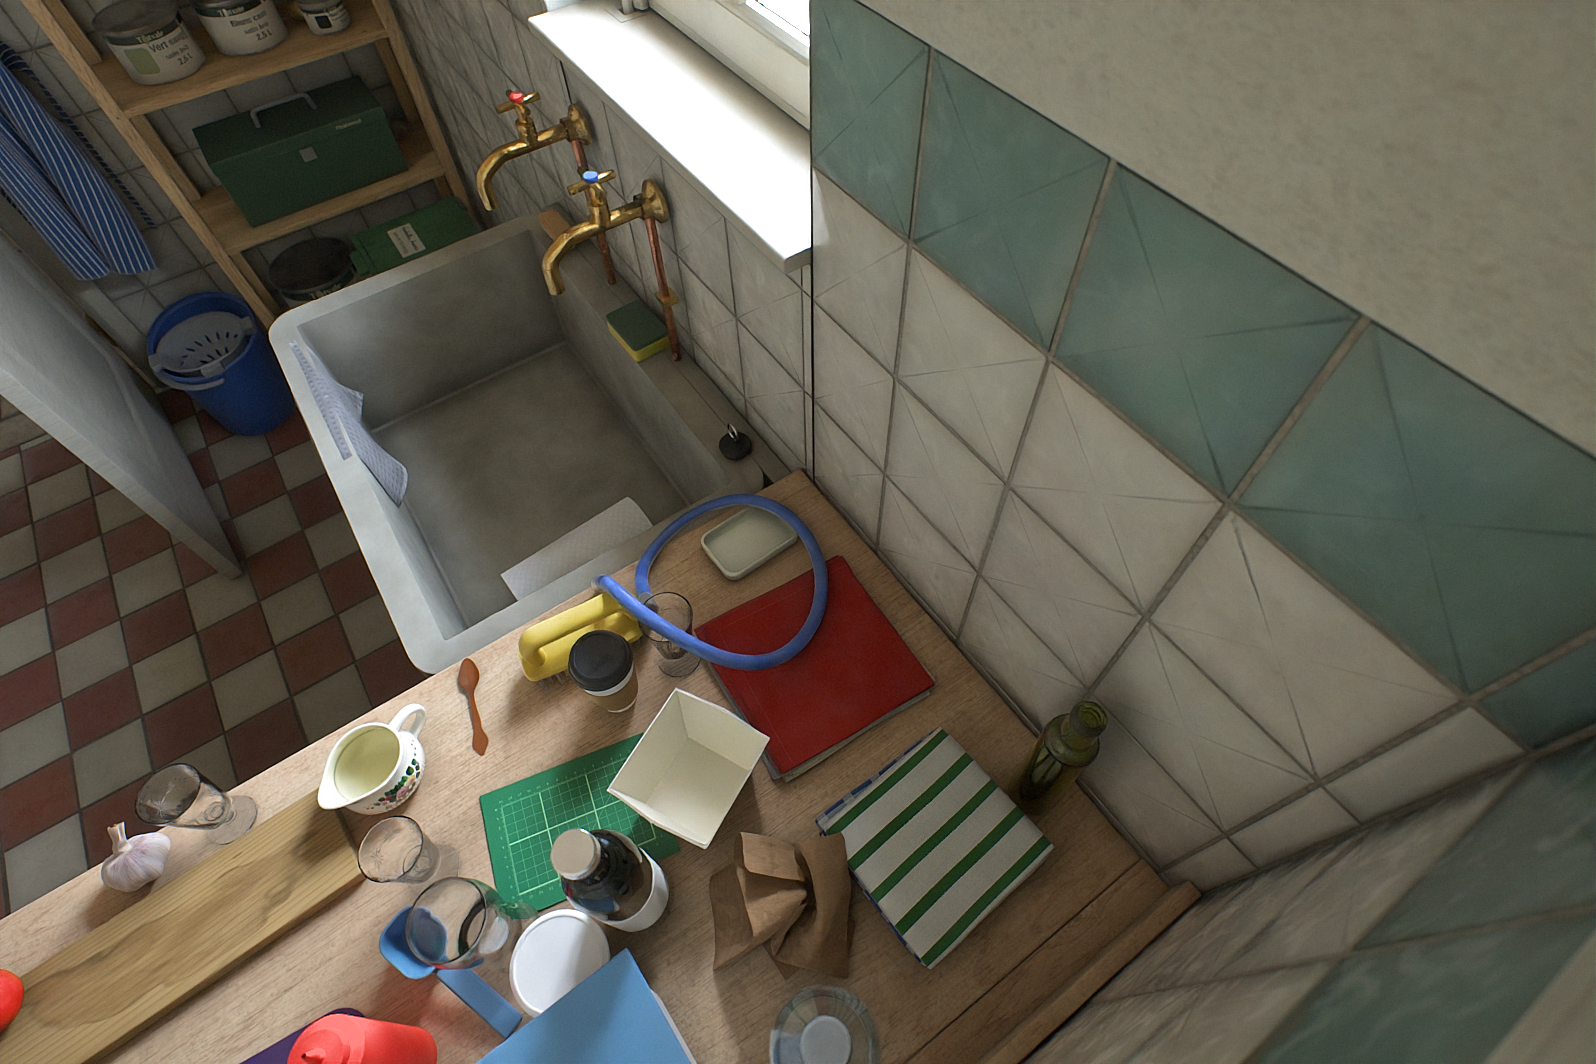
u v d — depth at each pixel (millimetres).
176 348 2177
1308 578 463
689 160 857
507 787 855
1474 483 359
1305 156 352
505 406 1585
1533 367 318
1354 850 492
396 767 813
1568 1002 205
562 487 1470
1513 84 282
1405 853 412
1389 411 376
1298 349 399
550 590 1037
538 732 891
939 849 758
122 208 2001
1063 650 740
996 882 738
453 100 1870
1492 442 345
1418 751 457
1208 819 674
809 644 926
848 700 887
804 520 1039
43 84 1848
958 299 615
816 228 743
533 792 852
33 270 2041
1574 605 349
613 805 842
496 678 928
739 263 931
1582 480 323
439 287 1433
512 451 1521
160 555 2109
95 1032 726
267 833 820
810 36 610
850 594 959
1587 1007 197
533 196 1653
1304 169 355
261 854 808
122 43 1709
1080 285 501
